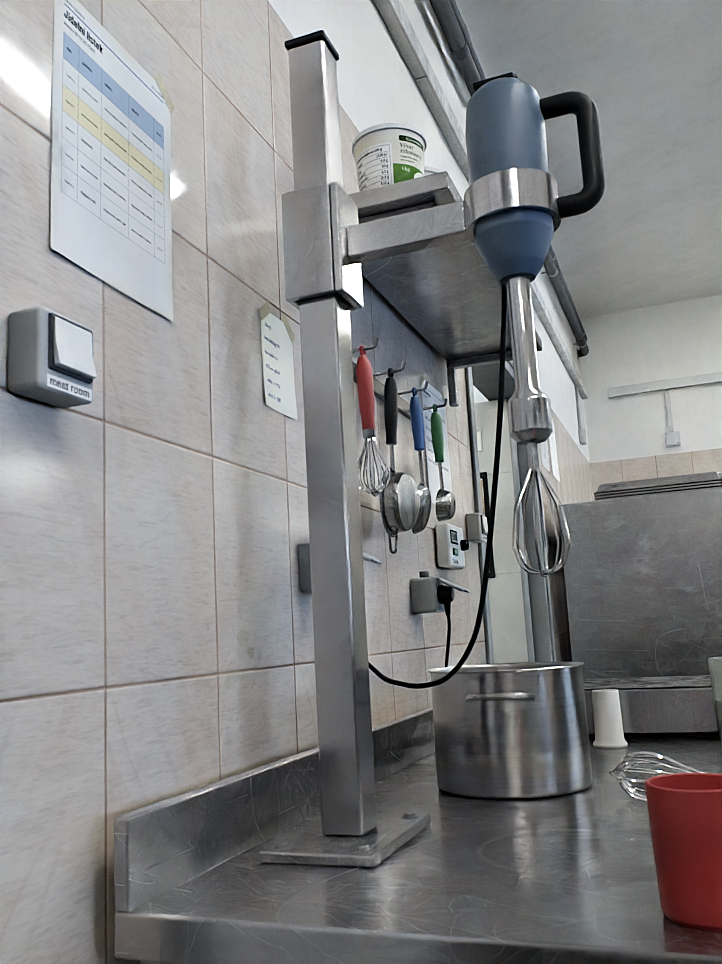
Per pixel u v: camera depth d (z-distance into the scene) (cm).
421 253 158.9
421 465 170.1
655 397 560.1
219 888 82.1
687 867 65.2
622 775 112.6
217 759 101.3
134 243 96.4
